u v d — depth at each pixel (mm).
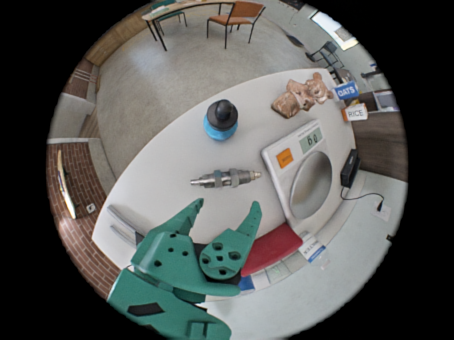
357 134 228
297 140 162
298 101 155
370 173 186
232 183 156
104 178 713
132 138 901
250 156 184
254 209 91
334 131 208
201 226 196
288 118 177
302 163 168
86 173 424
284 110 168
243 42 816
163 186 173
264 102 171
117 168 913
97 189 549
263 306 112
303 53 904
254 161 187
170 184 174
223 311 126
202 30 660
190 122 163
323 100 103
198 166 176
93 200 431
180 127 162
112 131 814
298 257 245
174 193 178
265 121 178
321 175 175
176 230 60
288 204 181
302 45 791
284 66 959
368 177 192
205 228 197
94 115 631
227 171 172
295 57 927
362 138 201
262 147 185
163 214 182
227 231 54
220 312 121
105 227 161
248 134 178
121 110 792
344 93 131
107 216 159
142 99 834
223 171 183
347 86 100
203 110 162
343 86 116
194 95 933
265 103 172
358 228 122
